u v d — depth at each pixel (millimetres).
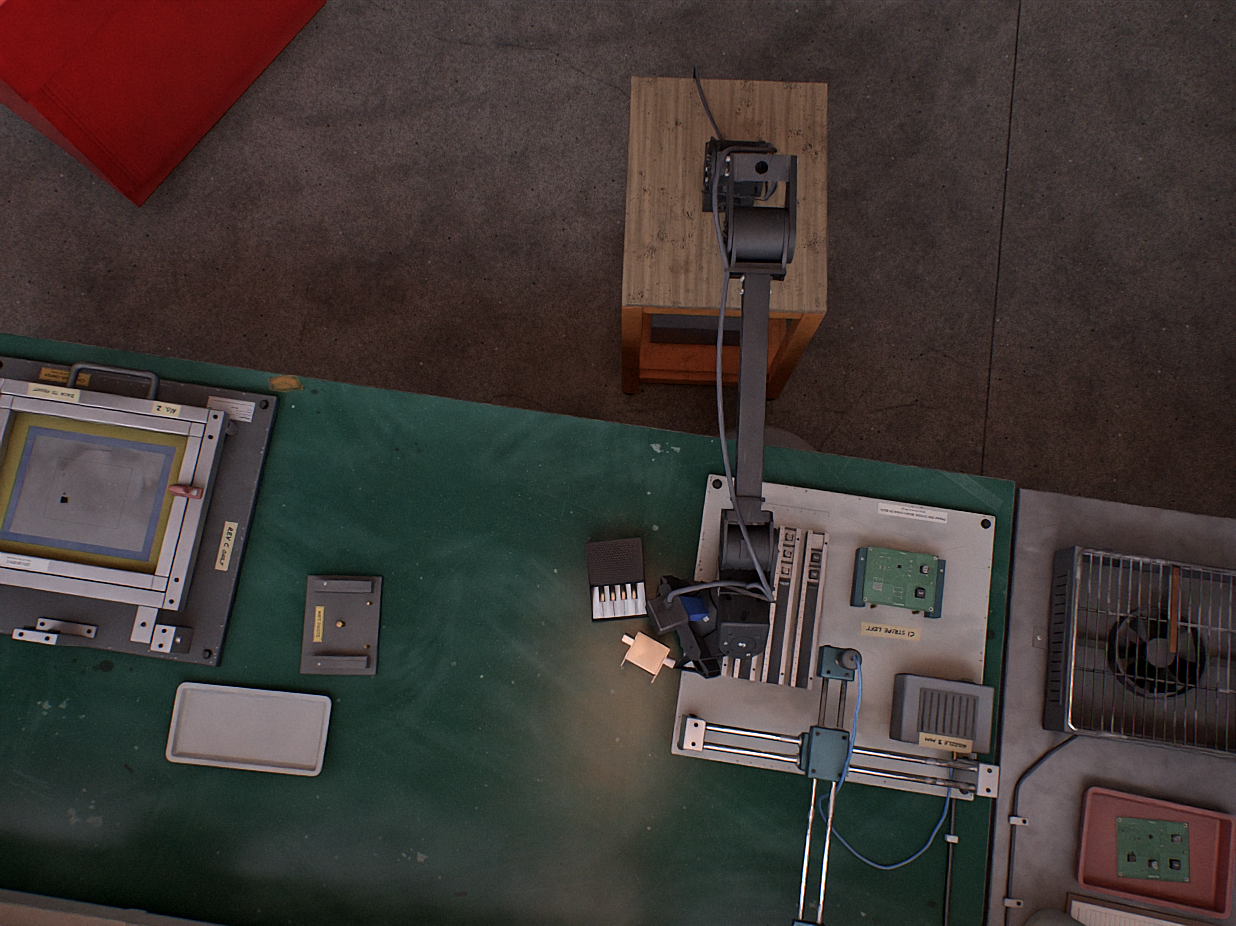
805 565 1475
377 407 1560
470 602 1500
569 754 1456
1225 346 2370
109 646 1473
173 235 2432
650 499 1530
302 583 1506
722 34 2536
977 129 2482
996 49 2526
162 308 2395
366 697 1473
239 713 1466
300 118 2493
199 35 2228
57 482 1481
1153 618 1452
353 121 2491
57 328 2386
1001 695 1521
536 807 1442
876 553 1472
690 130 1836
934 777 1339
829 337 2377
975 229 2430
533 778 1450
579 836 1434
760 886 1420
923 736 1386
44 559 1439
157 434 1495
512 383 2356
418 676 1479
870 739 1446
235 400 1546
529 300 2397
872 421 2336
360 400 1563
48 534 1466
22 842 1434
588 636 1490
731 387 2353
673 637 1489
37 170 2467
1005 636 1540
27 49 1877
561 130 2485
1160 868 1456
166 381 1553
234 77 2405
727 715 1453
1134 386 2351
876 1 2554
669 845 1431
